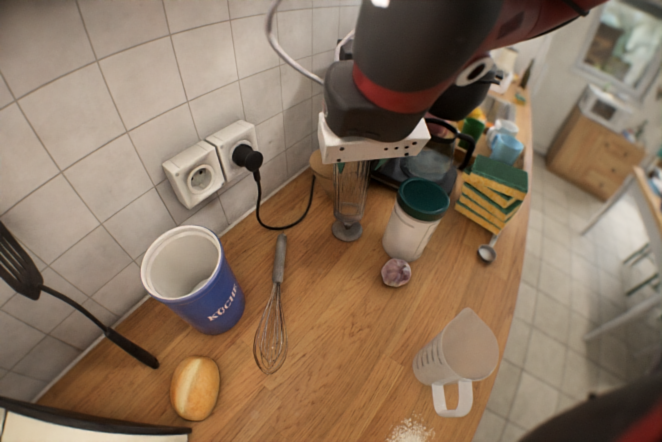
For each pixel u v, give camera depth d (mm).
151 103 294
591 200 2000
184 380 304
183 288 416
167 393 324
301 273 489
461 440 281
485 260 494
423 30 124
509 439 820
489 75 378
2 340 204
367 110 211
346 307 443
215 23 305
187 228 358
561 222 1781
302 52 475
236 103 415
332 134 280
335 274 489
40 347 262
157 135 325
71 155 234
